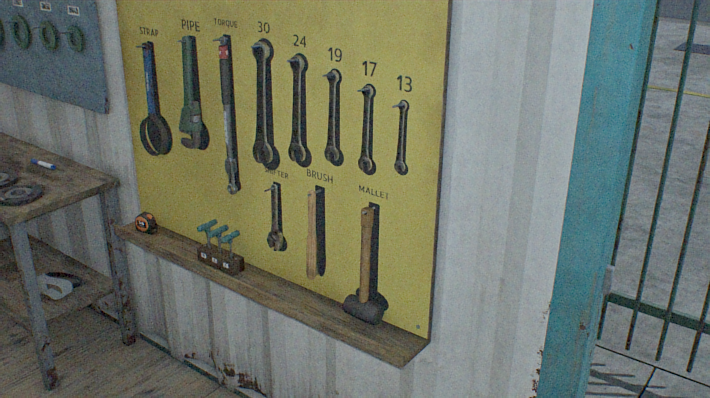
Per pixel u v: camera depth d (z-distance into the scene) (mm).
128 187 2509
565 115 1381
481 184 1593
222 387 2504
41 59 2522
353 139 1716
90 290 2625
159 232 2337
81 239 2825
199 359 2613
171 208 2304
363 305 1803
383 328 1828
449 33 1469
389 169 1676
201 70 1984
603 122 1338
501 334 1685
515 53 1439
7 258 2848
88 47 2305
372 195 1737
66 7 2312
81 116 2568
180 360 2642
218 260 2092
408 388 1930
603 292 1518
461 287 1711
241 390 2455
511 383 1686
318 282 1968
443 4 1443
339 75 1677
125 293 2644
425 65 1519
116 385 2503
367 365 2015
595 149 1365
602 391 2493
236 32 1847
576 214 1436
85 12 2251
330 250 1895
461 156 1575
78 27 2299
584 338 1519
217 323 2398
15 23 2548
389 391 2016
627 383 2534
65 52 2404
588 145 1372
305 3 1669
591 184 1394
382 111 1632
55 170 2531
